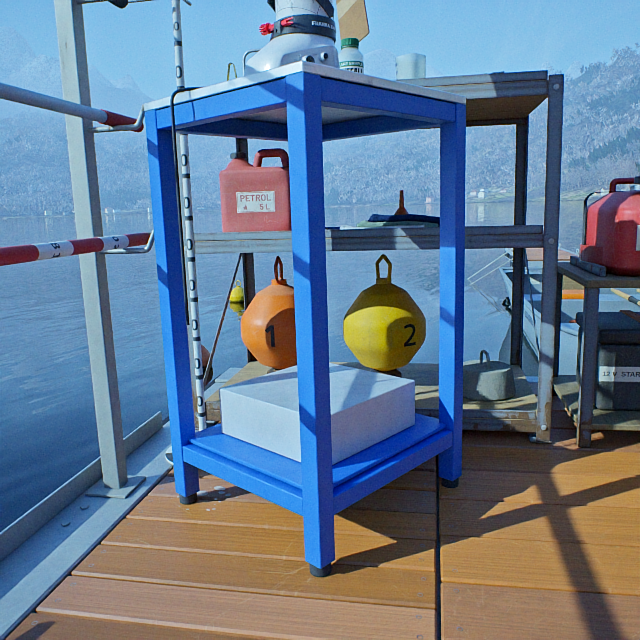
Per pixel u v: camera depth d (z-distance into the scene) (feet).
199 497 4.329
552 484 4.327
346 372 4.451
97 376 4.273
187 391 4.091
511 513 3.948
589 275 4.948
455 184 3.899
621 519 3.818
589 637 2.792
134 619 3.031
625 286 4.632
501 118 6.297
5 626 2.983
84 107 3.579
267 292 6.037
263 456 3.797
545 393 4.983
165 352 4.046
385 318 5.662
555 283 4.802
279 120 4.347
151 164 3.806
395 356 5.767
